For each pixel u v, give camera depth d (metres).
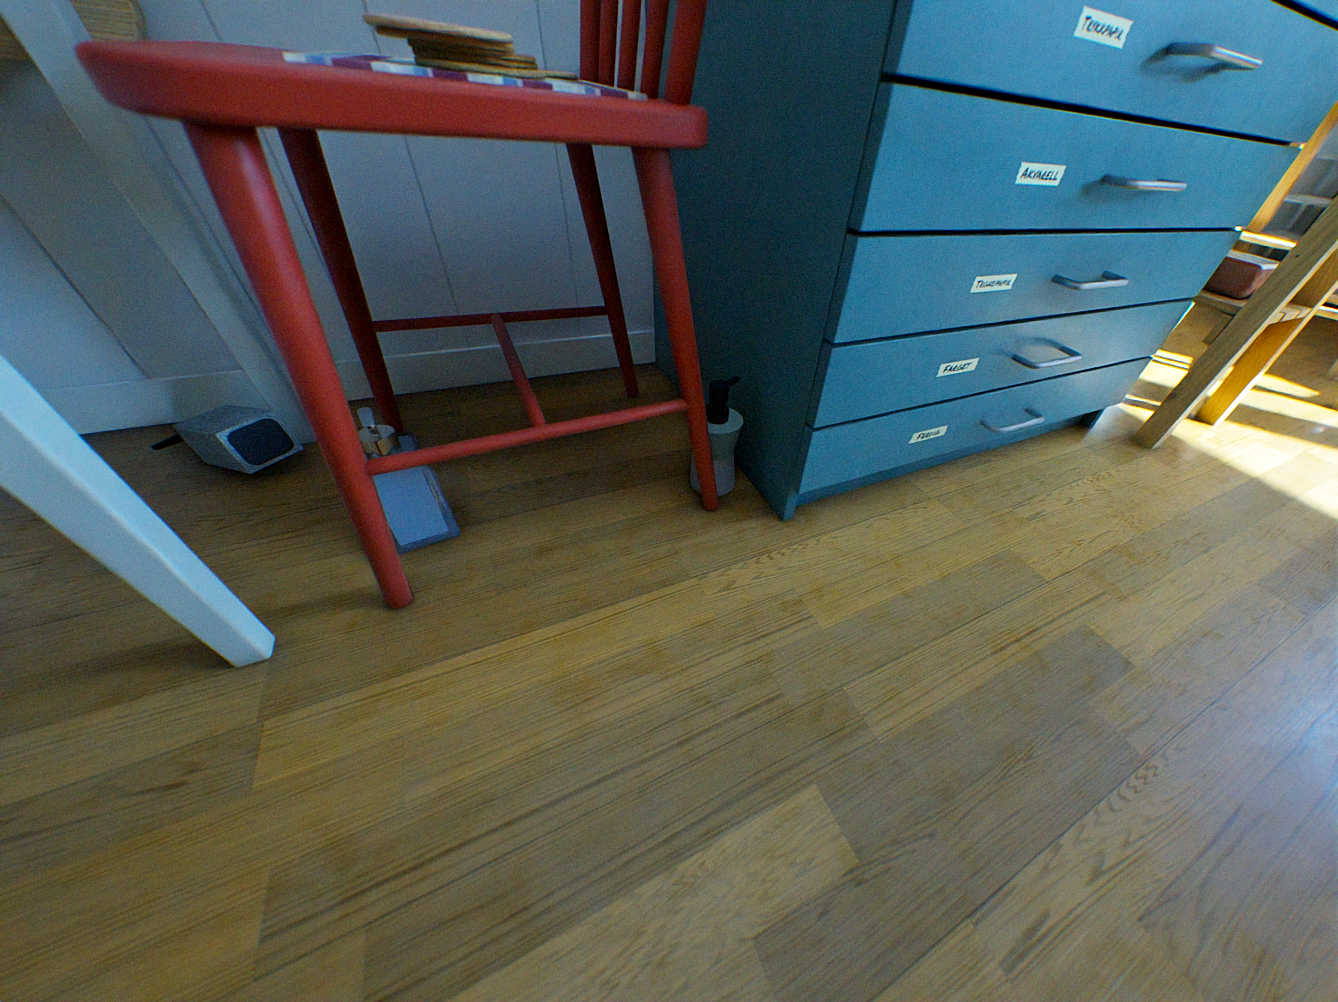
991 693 0.512
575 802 0.398
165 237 0.520
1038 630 0.583
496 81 0.349
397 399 0.822
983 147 0.425
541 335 0.889
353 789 0.390
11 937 0.310
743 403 0.699
